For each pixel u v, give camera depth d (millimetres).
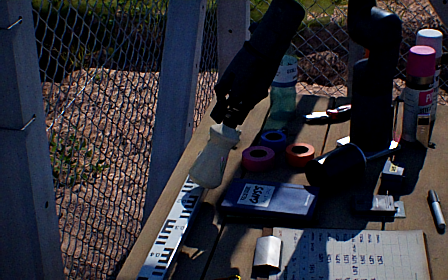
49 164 1836
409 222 1911
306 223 1901
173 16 3005
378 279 1726
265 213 1903
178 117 2956
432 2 3595
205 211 1949
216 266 1773
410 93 2172
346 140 2207
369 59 2041
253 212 1908
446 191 2022
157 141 2955
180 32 2994
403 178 2037
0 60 1629
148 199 2934
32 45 1708
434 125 2308
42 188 1810
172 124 2956
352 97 2131
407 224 1904
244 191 1969
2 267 1846
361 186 2041
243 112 1935
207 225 1901
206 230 1884
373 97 2091
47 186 1834
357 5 2041
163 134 2956
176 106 2962
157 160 2947
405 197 2000
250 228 1891
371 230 1873
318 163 1983
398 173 2006
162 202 1981
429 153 2177
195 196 1954
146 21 5293
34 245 1812
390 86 2099
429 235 1868
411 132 2212
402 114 2363
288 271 1749
